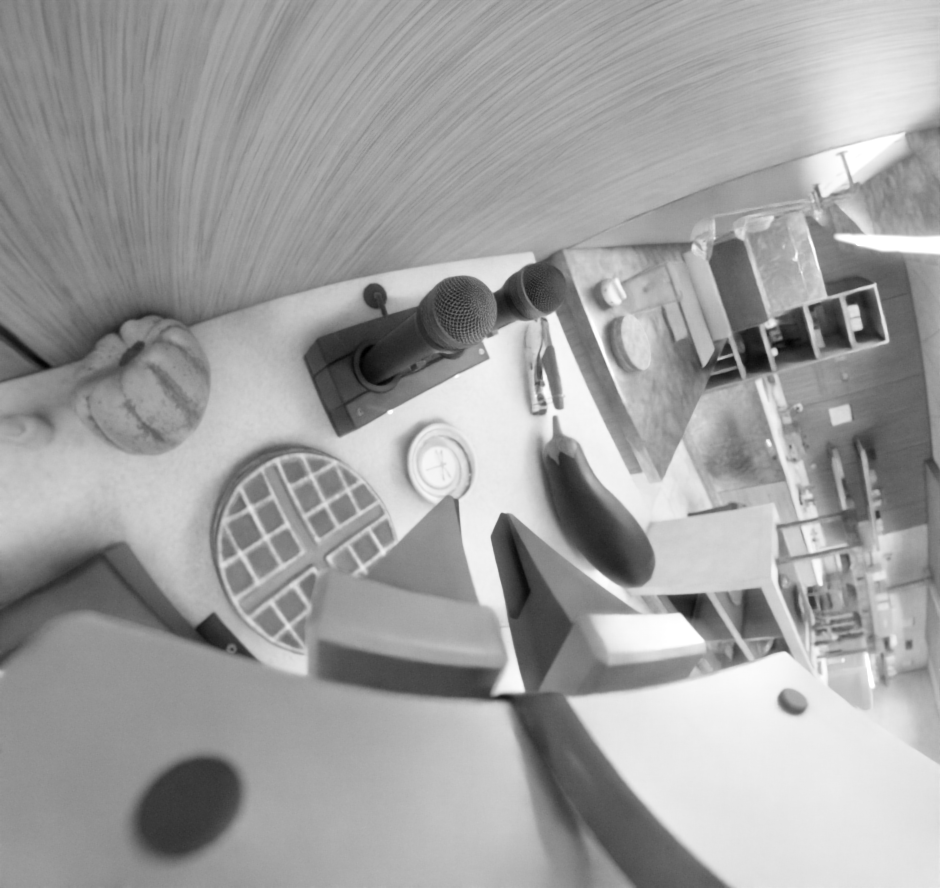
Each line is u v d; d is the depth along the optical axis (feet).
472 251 1.425
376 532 0.717
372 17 0.188
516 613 0.202
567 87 0.592
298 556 0.454
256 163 0.223
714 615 7.406
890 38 0.695
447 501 0.235
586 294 2.556
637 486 7.933
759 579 5.537
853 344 9.622
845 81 0.972
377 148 0.433
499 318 1.014
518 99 0.554
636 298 3.435
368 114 0.340
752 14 0.526
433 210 0.829
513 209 1.176
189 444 0.271
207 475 0.304
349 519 0.646
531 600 0.204
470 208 0.965
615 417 2.841
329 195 0.444
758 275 6.391
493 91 0.489
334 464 0.652
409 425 1.041
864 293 10.471
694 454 11.514
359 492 0.708
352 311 0.883
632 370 2.881
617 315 2.963
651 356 3.432
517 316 0.991
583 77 0.580
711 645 7.359
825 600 13.834
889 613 12.443
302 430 0.634
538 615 0.191
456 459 1.183
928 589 14.913
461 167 0.696
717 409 10.614
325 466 0.622
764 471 11.138
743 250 5.512
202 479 0.288
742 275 5.645
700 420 10.814
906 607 15.694
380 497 0.845
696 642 0.192
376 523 0.726
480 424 1.382
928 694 15.998
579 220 1.793
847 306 9.576
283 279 0.552
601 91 0.662
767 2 0.493
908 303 10.859
